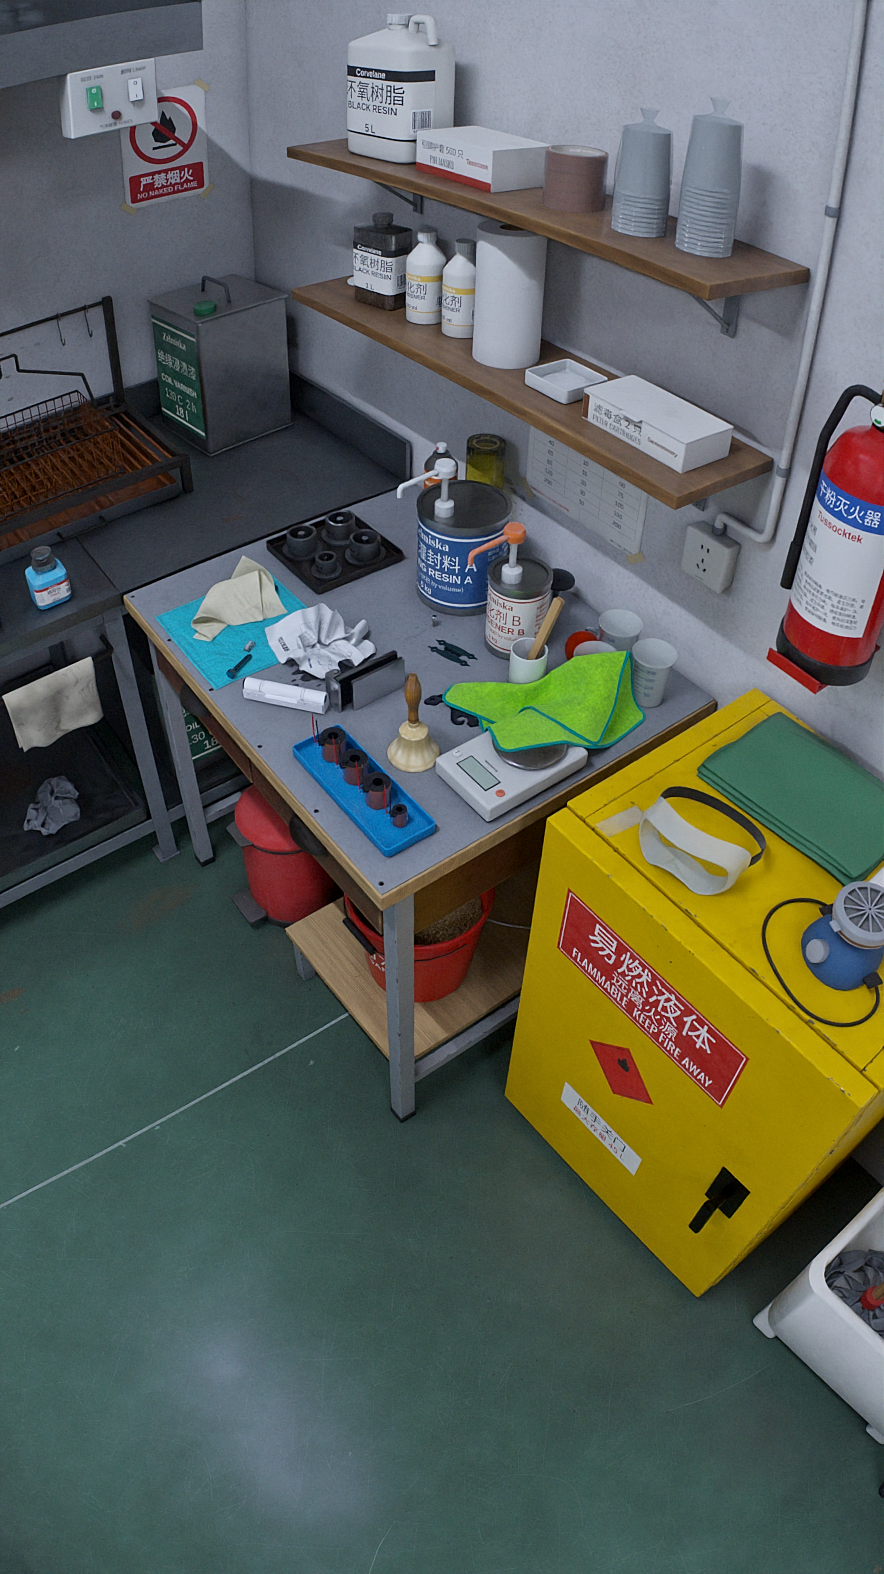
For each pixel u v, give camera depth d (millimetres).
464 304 1635
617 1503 1404
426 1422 1528
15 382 2185
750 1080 1258
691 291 1128
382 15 1597
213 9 1874
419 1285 1732
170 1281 1705
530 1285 1734
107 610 1919
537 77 1404
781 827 1388
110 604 1916
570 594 1936
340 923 2140
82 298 2165
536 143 1392
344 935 2118
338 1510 1391
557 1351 1634
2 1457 1388
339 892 2381
